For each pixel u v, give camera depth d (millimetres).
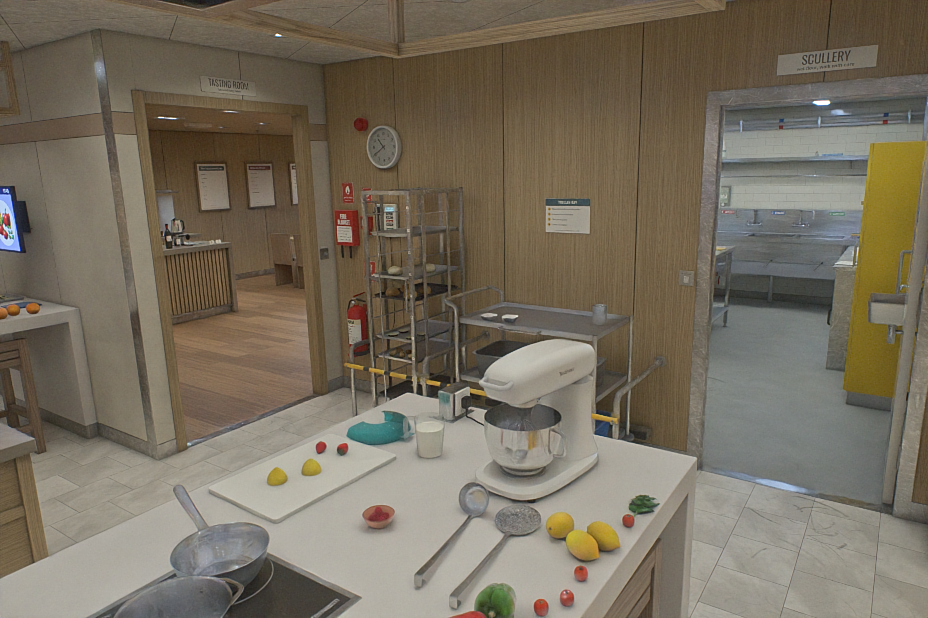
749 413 4658
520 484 1690
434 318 4719
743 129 8248
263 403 5075
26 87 4138
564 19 1842
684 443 3818
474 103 4180
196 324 7833
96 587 1363
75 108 3842
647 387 3882
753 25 3196
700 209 3509
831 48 3032
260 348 6687
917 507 3197
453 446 2022
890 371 4600
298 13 3296
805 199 8058
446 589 1332
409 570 1398
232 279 8405
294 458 1931
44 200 4294
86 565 1441
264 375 5783
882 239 4474
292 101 4667
